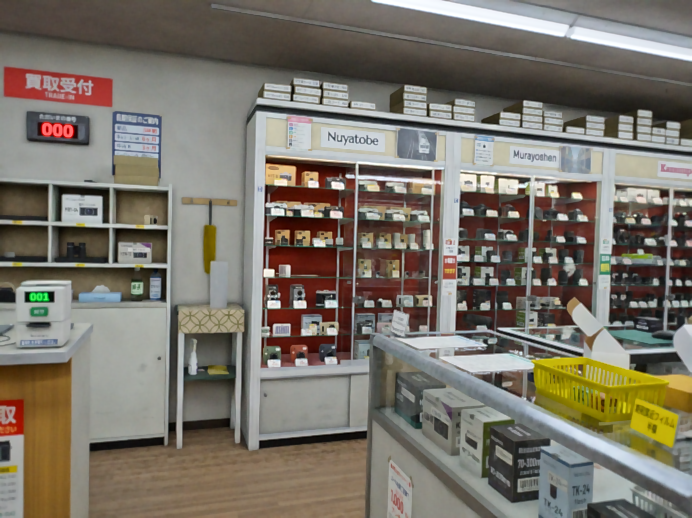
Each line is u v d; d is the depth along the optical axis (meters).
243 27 2.989
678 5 2.577
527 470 1.450
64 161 3.270
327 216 3.465
